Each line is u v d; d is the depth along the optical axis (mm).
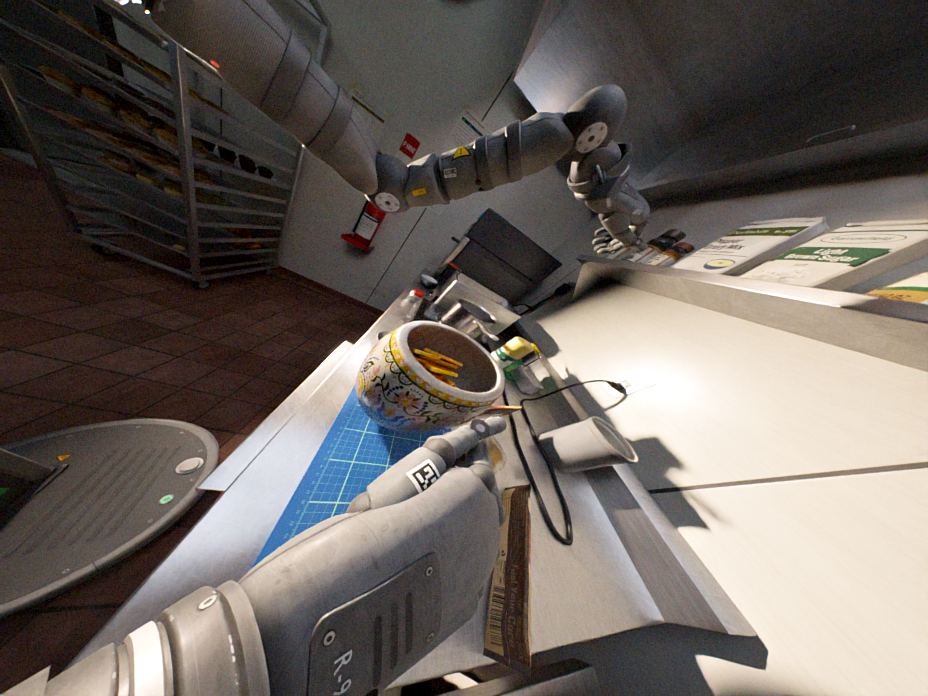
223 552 167
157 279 1149
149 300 1036
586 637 249
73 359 733
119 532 435
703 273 458
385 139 1154
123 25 913
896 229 330
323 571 61
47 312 798
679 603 320
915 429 286
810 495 313
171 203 1010
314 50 948
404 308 748
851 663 239
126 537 435
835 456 316
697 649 308
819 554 285
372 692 55
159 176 964
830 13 585
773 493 336
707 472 399
